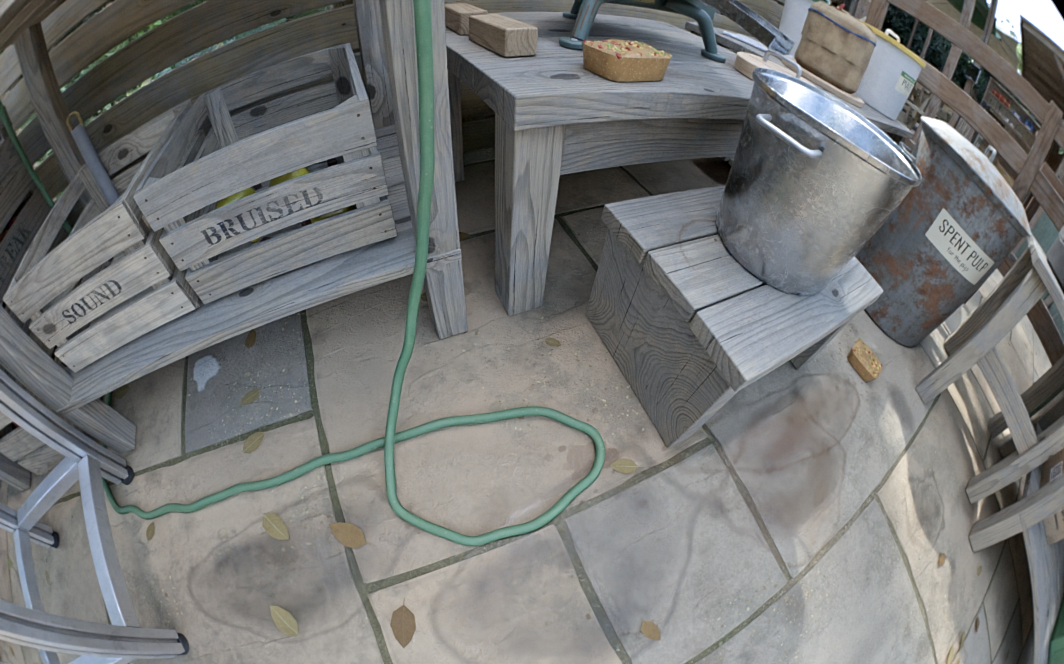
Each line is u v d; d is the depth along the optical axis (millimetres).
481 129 1009
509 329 716
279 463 556
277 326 703
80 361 375
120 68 391
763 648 407
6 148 205
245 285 473
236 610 415
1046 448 234
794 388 662
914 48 3754
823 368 690
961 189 398
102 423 445
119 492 477
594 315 699
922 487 523
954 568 394
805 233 366
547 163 479
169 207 328
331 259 525
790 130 305
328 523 512
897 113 622
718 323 419
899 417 621
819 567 469
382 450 583
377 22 562
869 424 614
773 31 342
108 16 270
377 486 551
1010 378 367
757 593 459
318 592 454
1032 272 262
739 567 485
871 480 546
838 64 534
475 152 1059
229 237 405
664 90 411
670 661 413
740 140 410
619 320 621
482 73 414
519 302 703
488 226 870
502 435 606
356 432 596
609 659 421
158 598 389
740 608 449
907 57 457
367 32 571
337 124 365
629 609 461
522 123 391
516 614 458
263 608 426
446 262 547
